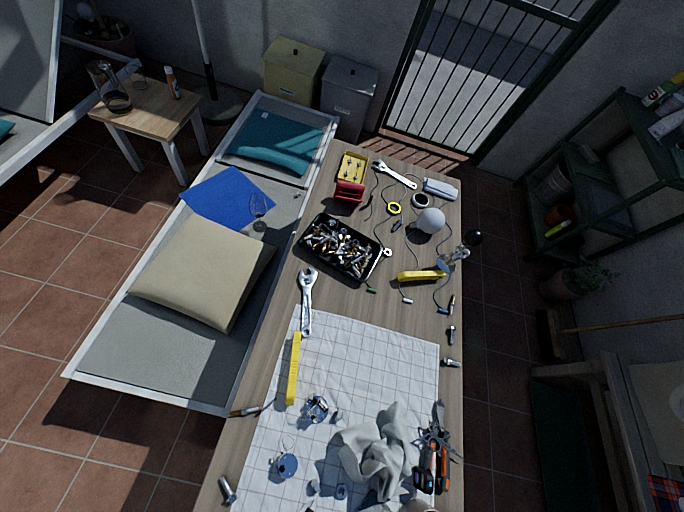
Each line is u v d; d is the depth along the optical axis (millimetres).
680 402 994
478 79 3287
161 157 1828
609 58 1631
